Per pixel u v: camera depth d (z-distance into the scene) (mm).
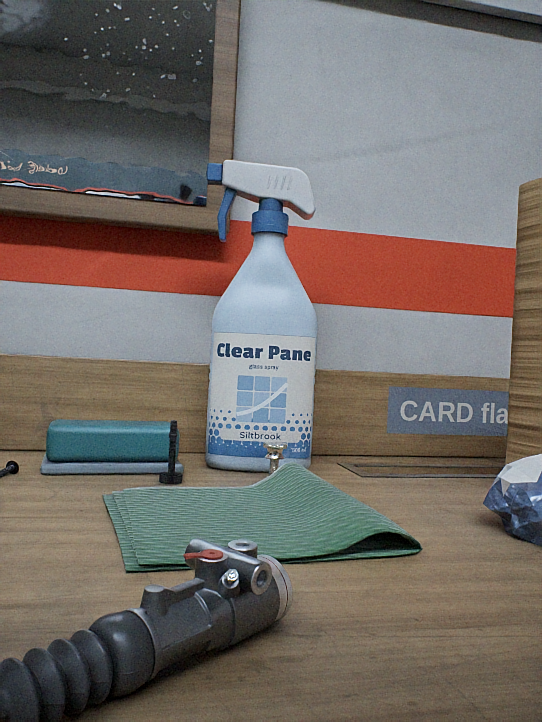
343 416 641
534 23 711
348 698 175
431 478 535
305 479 400
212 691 175
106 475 476
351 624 225
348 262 661
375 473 537
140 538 299
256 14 638
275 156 643
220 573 196
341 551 306
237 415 517
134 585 253
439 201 686
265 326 517
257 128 639
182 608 185
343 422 641
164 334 619
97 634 168
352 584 266
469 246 693
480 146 696
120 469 480
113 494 395
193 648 184
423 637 217
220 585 193
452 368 690
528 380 450
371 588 263
